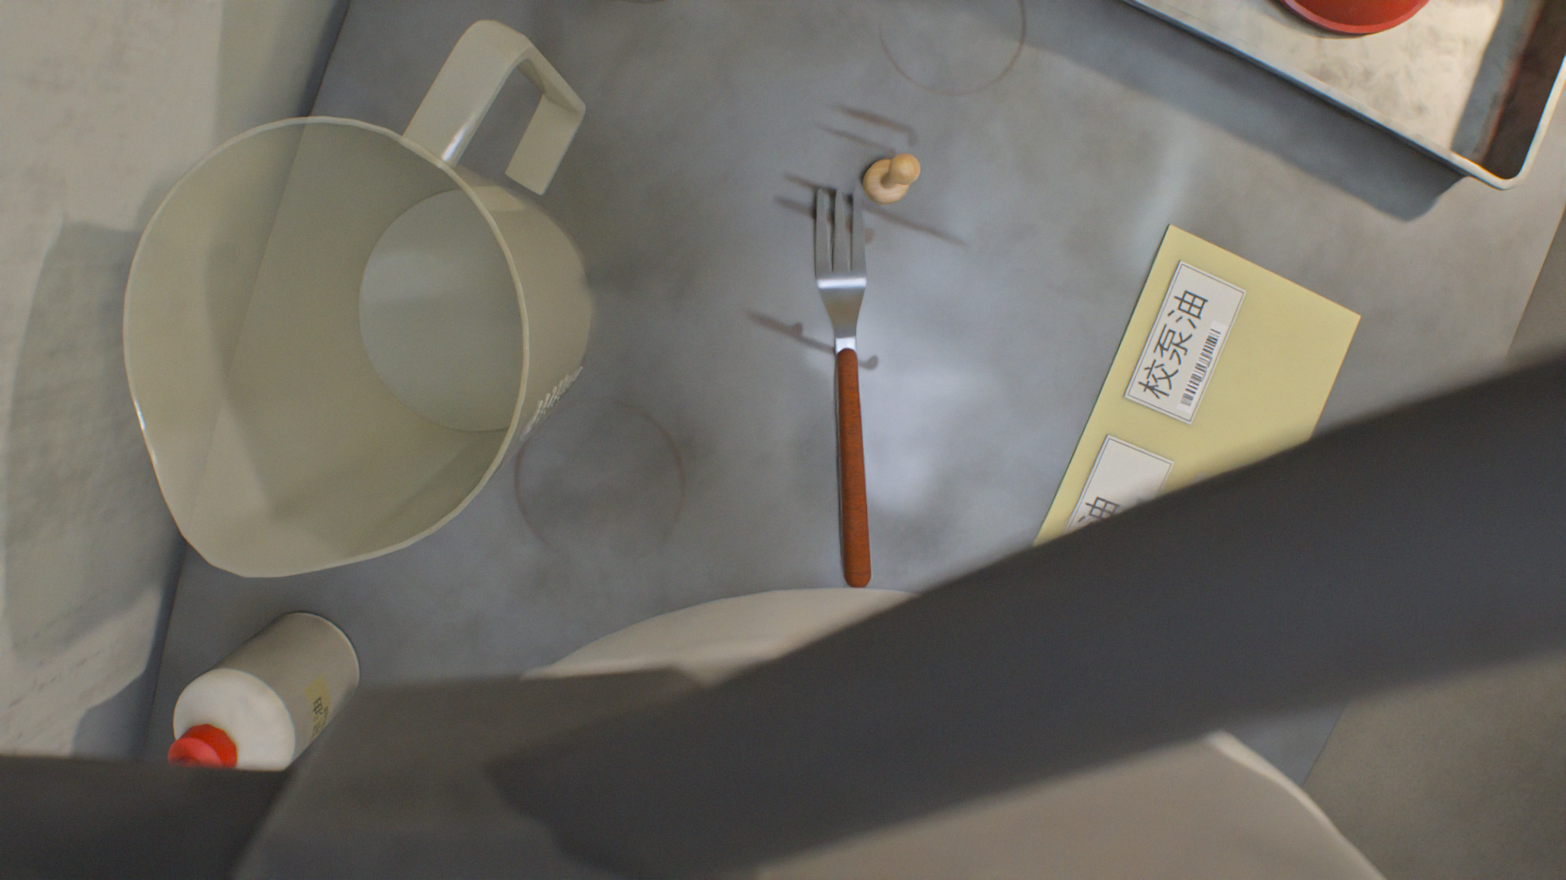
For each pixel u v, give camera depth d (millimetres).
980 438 520
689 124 496
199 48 396
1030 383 516
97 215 372
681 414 518
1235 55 488
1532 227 501
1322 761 1431
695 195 501
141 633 530
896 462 522
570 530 528
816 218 503
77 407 404
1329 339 509
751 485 524
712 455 522
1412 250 503
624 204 502
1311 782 1436
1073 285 508
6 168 313
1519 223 500
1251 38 485
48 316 364
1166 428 517
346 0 502
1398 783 1439
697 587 533
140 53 359
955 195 501
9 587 395
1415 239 502
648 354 514
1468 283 506
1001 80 492
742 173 500
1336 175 498
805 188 501
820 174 500
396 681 542
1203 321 507
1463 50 485
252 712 441
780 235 504
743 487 524
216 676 446
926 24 488
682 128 496
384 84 492
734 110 495
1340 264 505
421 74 491
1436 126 491
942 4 486
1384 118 459
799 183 500
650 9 487
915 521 527
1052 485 524
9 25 290
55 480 405
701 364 514
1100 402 515
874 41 489
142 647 536
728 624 87
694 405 518
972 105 494
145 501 490
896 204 502
